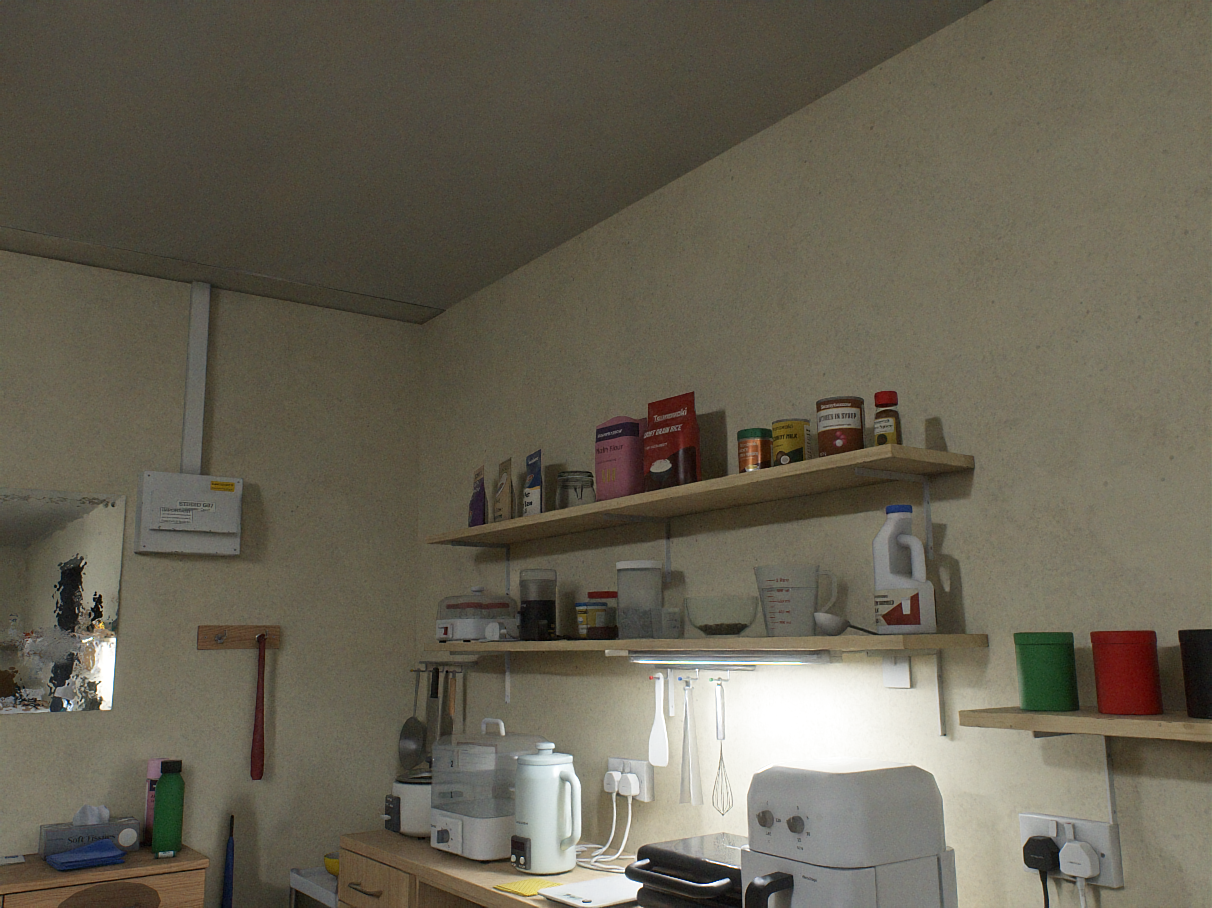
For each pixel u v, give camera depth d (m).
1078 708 1.501
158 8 1.846
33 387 2.930
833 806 1.516
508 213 2.745
